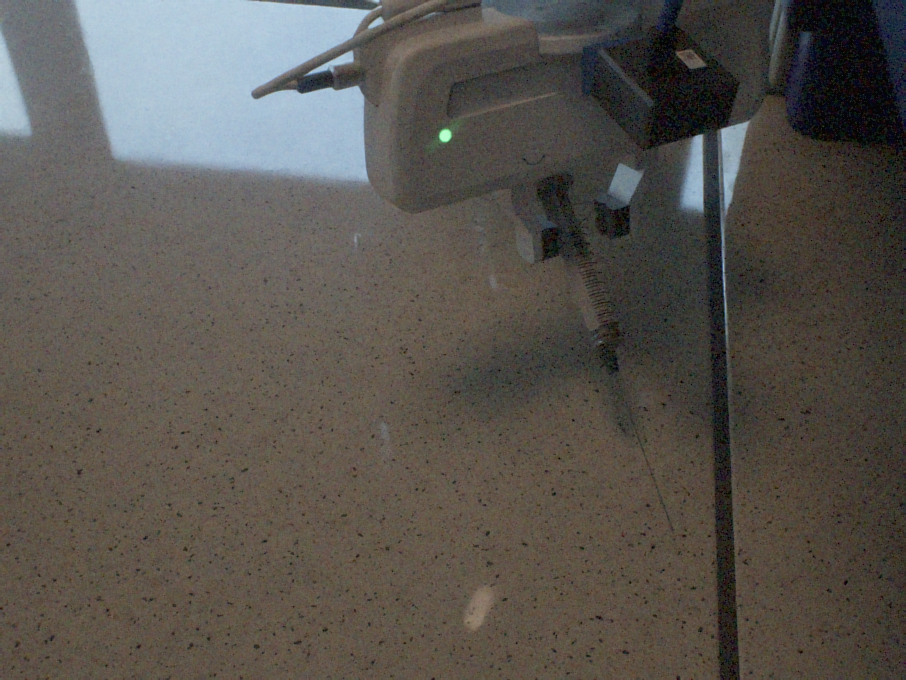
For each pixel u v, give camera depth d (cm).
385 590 50.2
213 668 47.4
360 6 107.9
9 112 77.9
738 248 67.6
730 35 51.7
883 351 61.3
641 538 52.3
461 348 61.3
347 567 51.0
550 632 48.7
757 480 54.8
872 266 66.5
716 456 55.9
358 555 51.5
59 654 47.8
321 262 66.5
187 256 66.8
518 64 47.5
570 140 50.2
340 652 47.9
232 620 49.0
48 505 53.5
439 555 51.5
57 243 67.6
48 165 73.4
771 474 55.1
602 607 49.6
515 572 50.9
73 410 57.9
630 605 49.7
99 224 68.9
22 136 75.8
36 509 53.3
